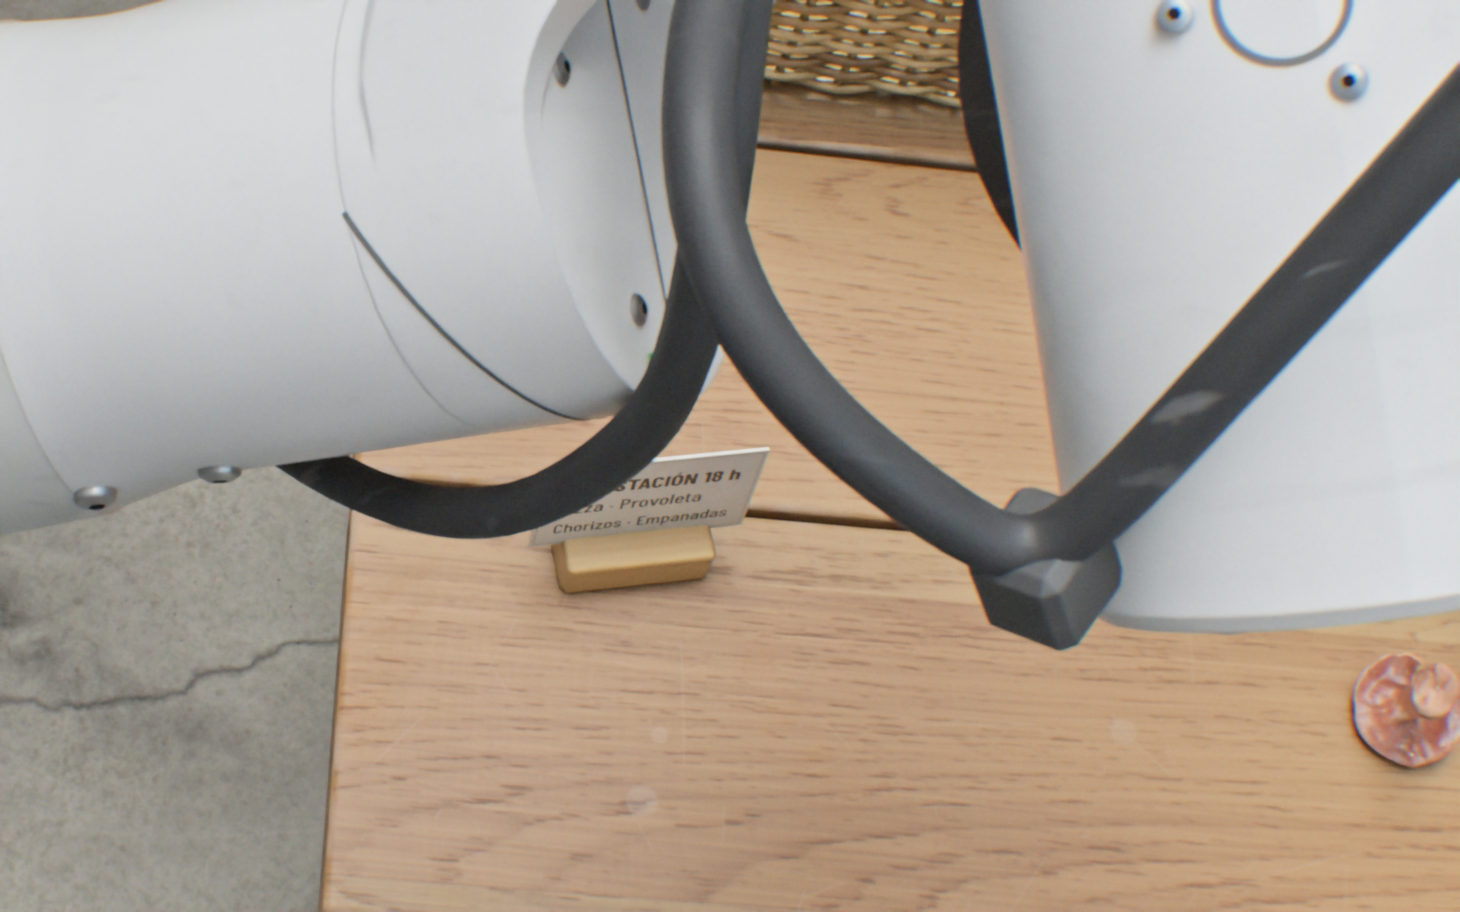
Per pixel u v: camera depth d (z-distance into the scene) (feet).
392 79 0.855
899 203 2.694
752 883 2.308
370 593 2.421
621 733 2.371
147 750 4.941
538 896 2.287
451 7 0.840
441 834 2.309
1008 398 2.586
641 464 0.896
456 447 2.505
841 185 2.699
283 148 0.884
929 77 2.688
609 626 2.424
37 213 0.943
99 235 0.928
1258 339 0.677
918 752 2.384
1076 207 0.764
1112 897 2.326
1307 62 0.699
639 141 0.926
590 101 0.888
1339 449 0.707
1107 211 0.750
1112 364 0.761
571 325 0.859
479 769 2.343
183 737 4.960
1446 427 0.698
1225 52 0.710
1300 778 2.401
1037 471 2.546
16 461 0.996
